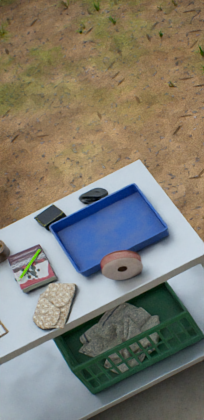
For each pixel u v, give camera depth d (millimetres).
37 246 4413
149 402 4876
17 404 4823
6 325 4246
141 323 4850
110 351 4560
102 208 4453
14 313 4269
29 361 4942
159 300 4924
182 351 4745
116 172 4559
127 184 4502
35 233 4485
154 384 4718
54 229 4434
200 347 4731
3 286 4366
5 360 4187
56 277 4317
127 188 4431
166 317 4859
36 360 4934
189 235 4254
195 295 4900
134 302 4956
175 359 4731
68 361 4586
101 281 4242
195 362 4717
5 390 4885
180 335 4782
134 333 4785
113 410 4904
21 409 4801
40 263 4349
